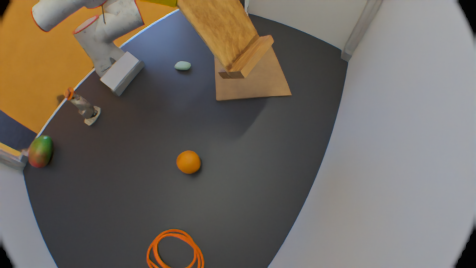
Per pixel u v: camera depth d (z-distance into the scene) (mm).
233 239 276
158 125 392
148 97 435
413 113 109
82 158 345
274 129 385
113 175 329
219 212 301
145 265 241
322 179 288
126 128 388
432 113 80
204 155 356
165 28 628
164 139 374
